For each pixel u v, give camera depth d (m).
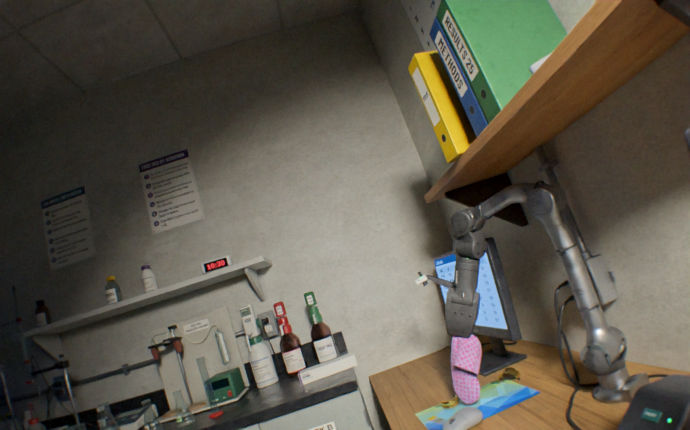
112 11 1.509
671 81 0.531
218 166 1.850
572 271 0.740
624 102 0.645
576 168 0.838
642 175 0.657
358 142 1.898
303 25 2.038
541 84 0.518
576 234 0.867
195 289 1.697
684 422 0.377
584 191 0.835
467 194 1.121
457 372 0.960
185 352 1.484
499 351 1.238
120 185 1.816
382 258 1.776
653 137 0.606
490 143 0.736
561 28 0.704
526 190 0.819
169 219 1.782
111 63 1.804
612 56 0.479
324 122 1.916
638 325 0.769
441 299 1.744
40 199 1.789
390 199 1.839
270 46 2.004
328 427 1.072
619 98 0.654
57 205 1.779
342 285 1.744
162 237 1.768
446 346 1.699
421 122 1.713
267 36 2.017
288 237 1.785
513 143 0.799
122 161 1.843
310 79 1.966
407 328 1.712
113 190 1.810
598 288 0.814
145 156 1.851
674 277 0.641
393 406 1.154
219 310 1.524
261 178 1.843
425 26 1.339
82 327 1.664
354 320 1.713
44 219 1.762
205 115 1.907
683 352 0.648
